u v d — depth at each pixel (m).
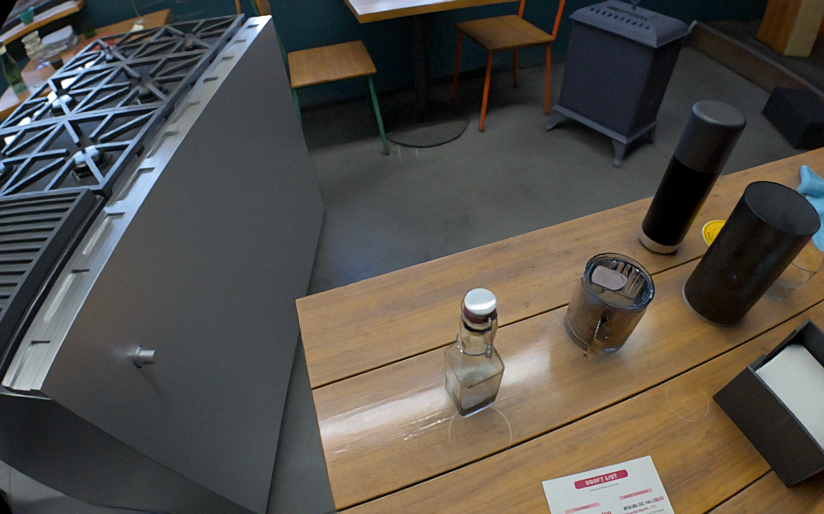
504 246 0.711
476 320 0.381
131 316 0.606
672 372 0.546
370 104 2.358
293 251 1.395
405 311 0.630
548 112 2.391
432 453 0.493
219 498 0.852
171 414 0.689
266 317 1.145
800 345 0.500
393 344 0.594
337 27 2.231
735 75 2.764
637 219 0.743
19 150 0.775
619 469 0.468
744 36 2.793
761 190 0.512
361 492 0.466
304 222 1.530
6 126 0.859
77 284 0.538
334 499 0.462
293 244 1.398
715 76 2.743
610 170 2.038
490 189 1.972
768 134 2.249
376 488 0.469
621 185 1.960
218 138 0.902
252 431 1.013
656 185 1.954
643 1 2.699
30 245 0.558
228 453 0.881
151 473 0.699
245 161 1.043
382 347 0.591
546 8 2.537
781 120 2.234
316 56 1.981
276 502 1.115
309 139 2.320
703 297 0.579
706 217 0.742
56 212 0.606
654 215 0.651
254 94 1.102
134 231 0.621
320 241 1.785
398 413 0.527
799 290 0.623
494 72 2.762
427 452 0.494
